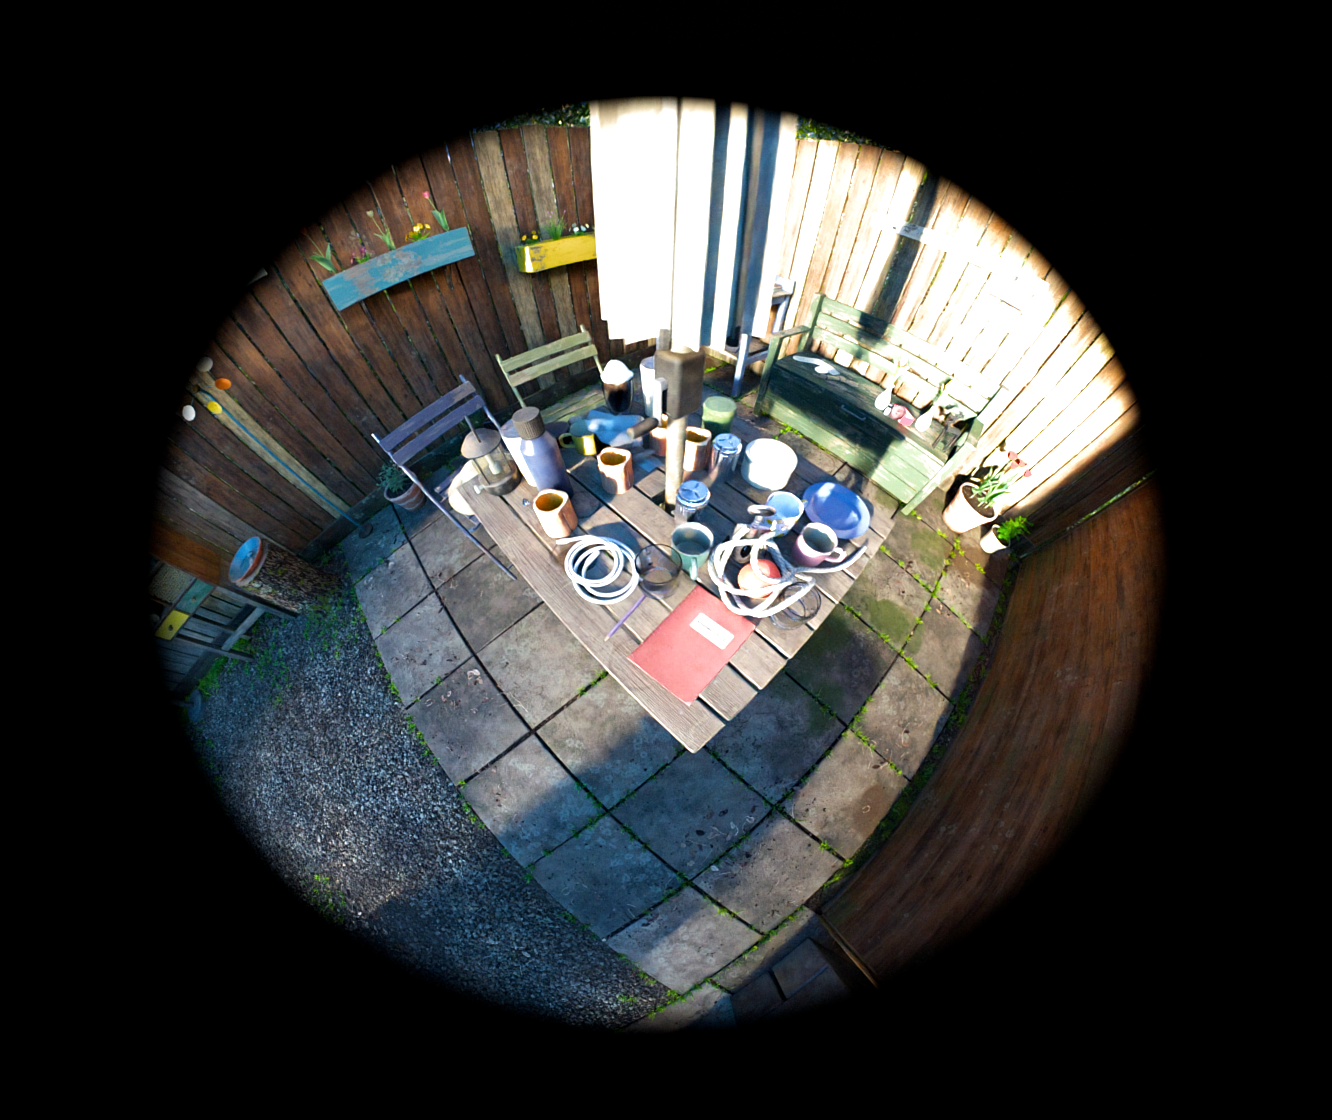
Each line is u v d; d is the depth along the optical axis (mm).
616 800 1038
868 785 1019
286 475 1103
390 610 1397
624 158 149
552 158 774
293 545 1342
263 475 996
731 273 248
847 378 1613
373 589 1451
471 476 1080
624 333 355
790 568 679
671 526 746
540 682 1259
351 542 1603
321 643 1292
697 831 973
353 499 1519
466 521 1649
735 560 697
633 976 643
